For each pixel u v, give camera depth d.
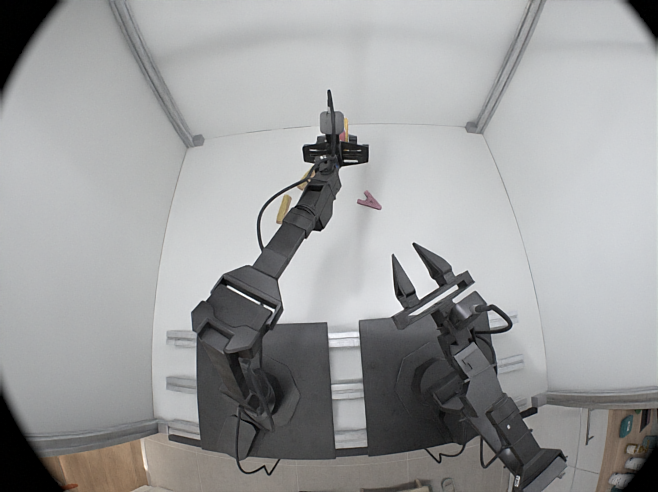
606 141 0.426
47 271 0.339
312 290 0.793
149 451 1.082
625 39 0.236
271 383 0.586
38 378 0.244
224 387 0.487
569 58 0.460
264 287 0.371
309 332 0.702
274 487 1.074
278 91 0.867
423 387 0.572
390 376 0.657
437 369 0.587
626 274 0.401
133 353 0.609
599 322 0.483
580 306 0.564
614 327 0.425
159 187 0.825
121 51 0.494
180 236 0.857
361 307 0.774
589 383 0.476
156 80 0.675
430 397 0.561
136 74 0.601
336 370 0.705
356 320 0.760
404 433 0.594
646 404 0.232
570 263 0.614
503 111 0.865
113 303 0.562
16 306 0.232
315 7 0.586
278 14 0.594
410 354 0.672
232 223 0.876
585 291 0.548
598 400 0.402
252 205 0.902
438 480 1.085
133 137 0.652
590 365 0.489
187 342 0.684
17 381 0.179
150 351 0.695
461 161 0.985
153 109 0.738
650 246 0.325
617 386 0.368
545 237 0.728
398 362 0.671
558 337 0.647
